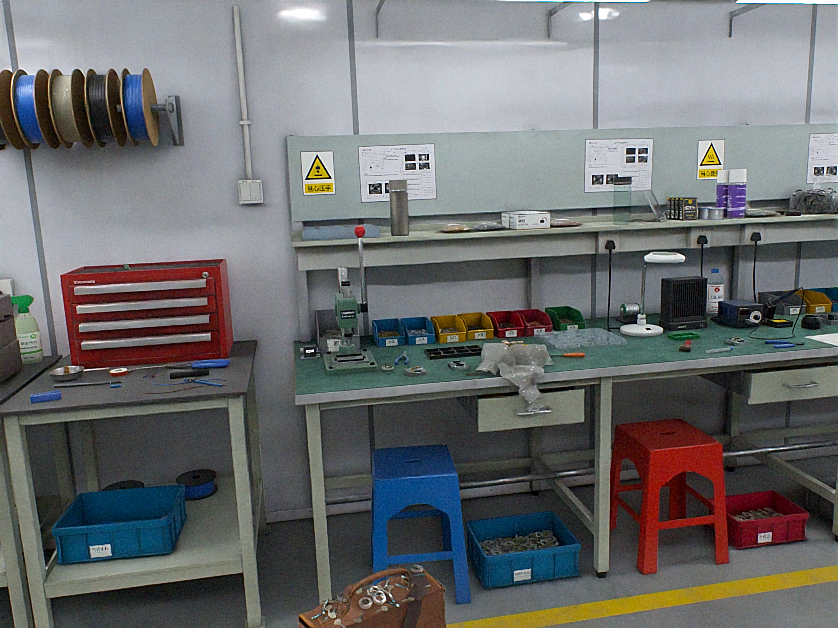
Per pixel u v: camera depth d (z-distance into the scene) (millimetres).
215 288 2394
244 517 2127
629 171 2858
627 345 2493
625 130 2825
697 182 2924
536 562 2384
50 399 2009
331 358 2351
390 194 2500
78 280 2307
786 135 2961
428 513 2561
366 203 2684
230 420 2065
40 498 2629
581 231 2609
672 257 2428
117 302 2342
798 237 2871
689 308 2705
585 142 2802
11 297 2425
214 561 2138
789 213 2799
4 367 2210
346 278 2385
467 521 2589
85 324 2305
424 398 2171
